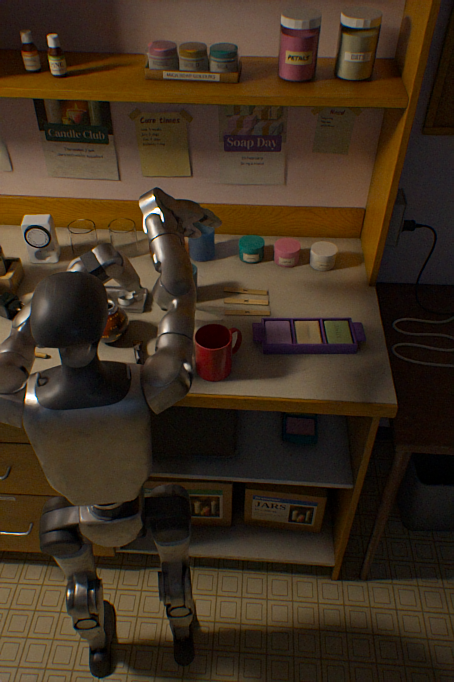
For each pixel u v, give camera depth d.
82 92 1.271
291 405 1.286
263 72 1.341
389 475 1.549
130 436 1.026
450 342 1.634
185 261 1.136
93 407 0.978
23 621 1.843
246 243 1.611
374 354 1.375
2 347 1.087
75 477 1.089
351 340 1.369
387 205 1.393
